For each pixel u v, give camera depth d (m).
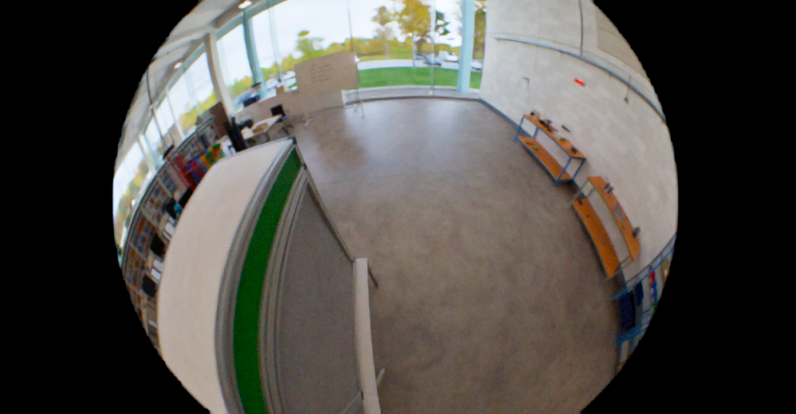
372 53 49.256
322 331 0.527
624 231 0.958
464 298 1.677
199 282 0.172
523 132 4.214
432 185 2.860
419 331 1.476
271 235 0.377
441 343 1.365
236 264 0.224
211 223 0.274
